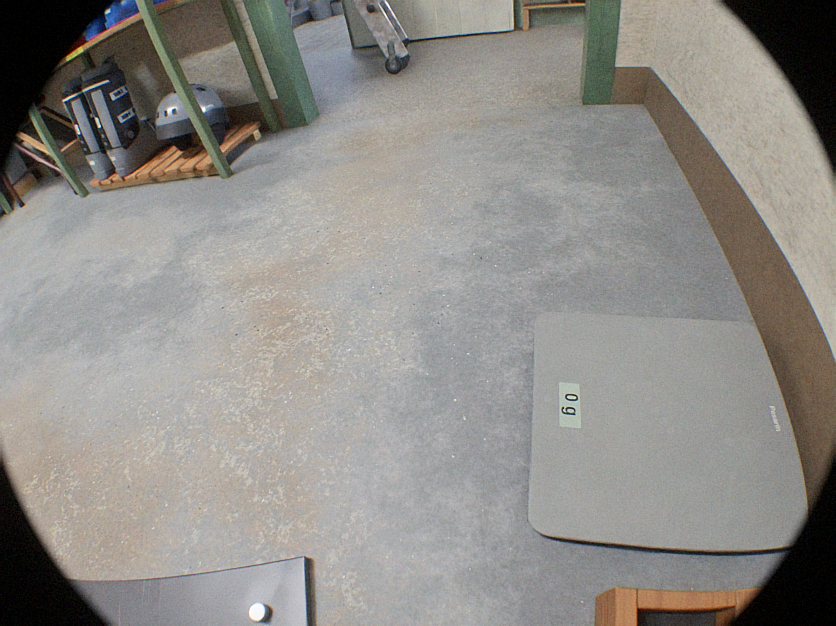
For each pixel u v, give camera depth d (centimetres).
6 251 118.4
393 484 43.7
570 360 48.3
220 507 44.7
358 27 207.5
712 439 38.3
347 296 67.1
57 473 50.9
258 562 39.7
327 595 36.7
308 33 315.3
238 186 107.3
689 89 71.4
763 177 47.2
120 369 64.1
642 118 97.7
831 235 33.2
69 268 94.8
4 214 155.9
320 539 40.7
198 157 117.9
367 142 112.5
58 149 118.5
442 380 52.2
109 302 79.3
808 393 36.7
